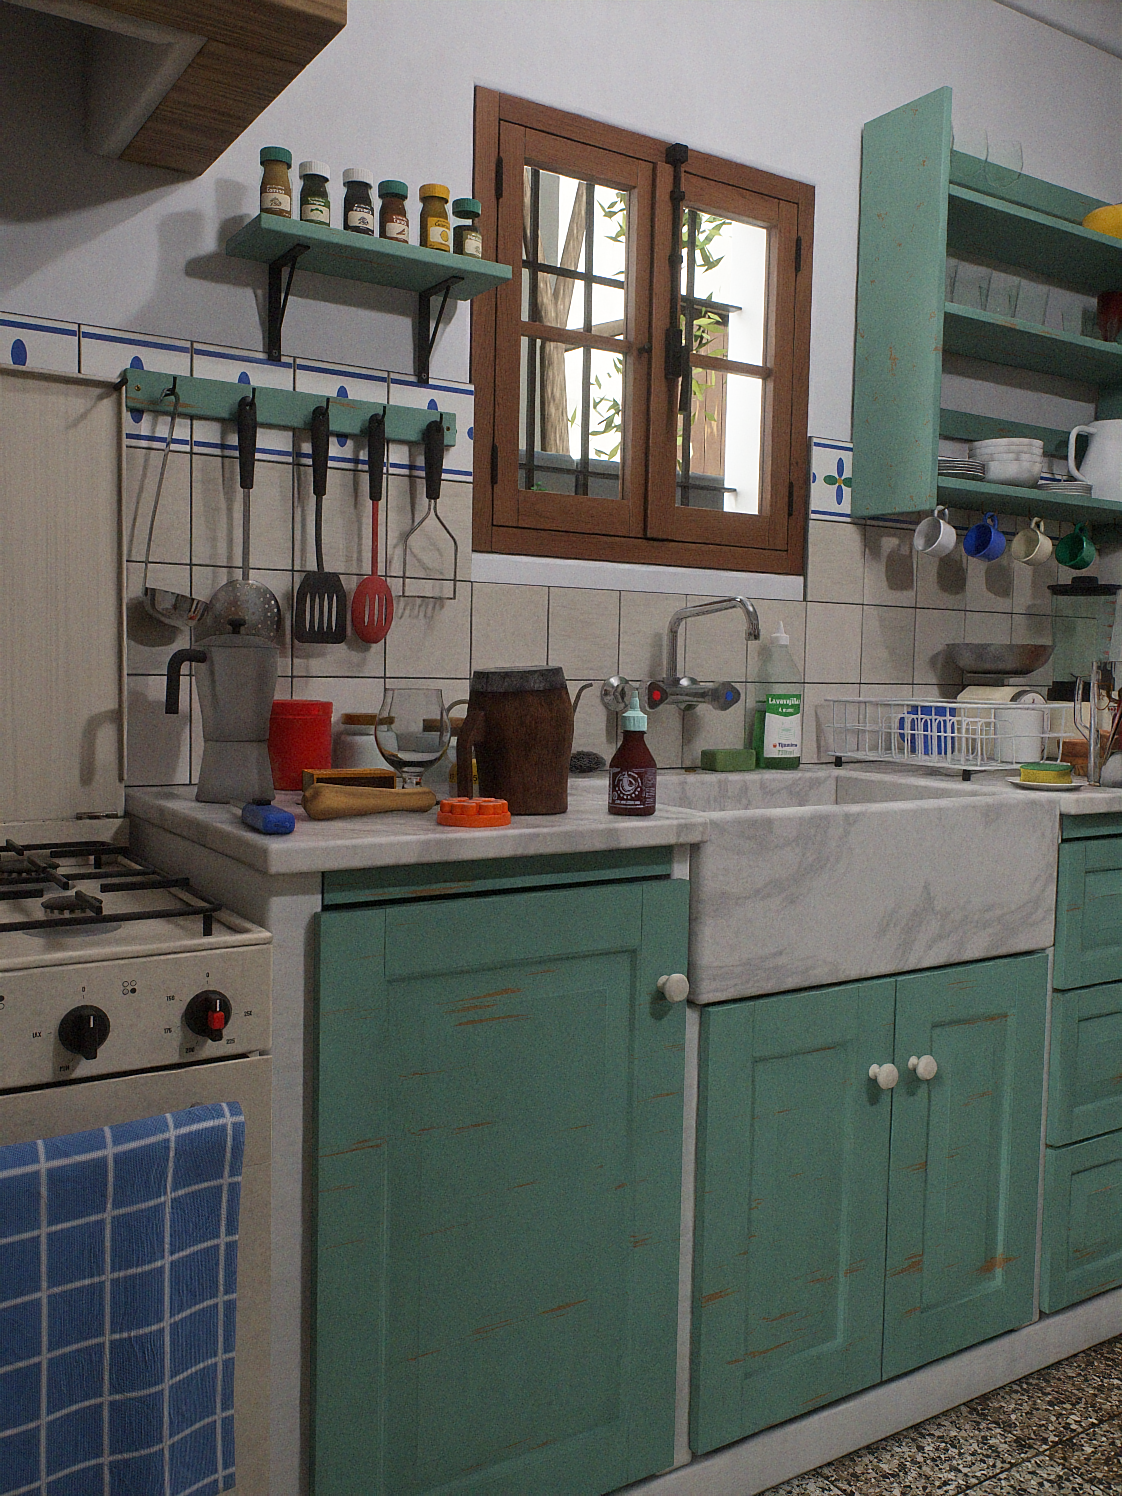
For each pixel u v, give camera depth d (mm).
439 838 1334
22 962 1078
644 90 2138
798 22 2308
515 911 1409
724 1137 1595
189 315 1756
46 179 1648
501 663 2045
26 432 1580
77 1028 1094
